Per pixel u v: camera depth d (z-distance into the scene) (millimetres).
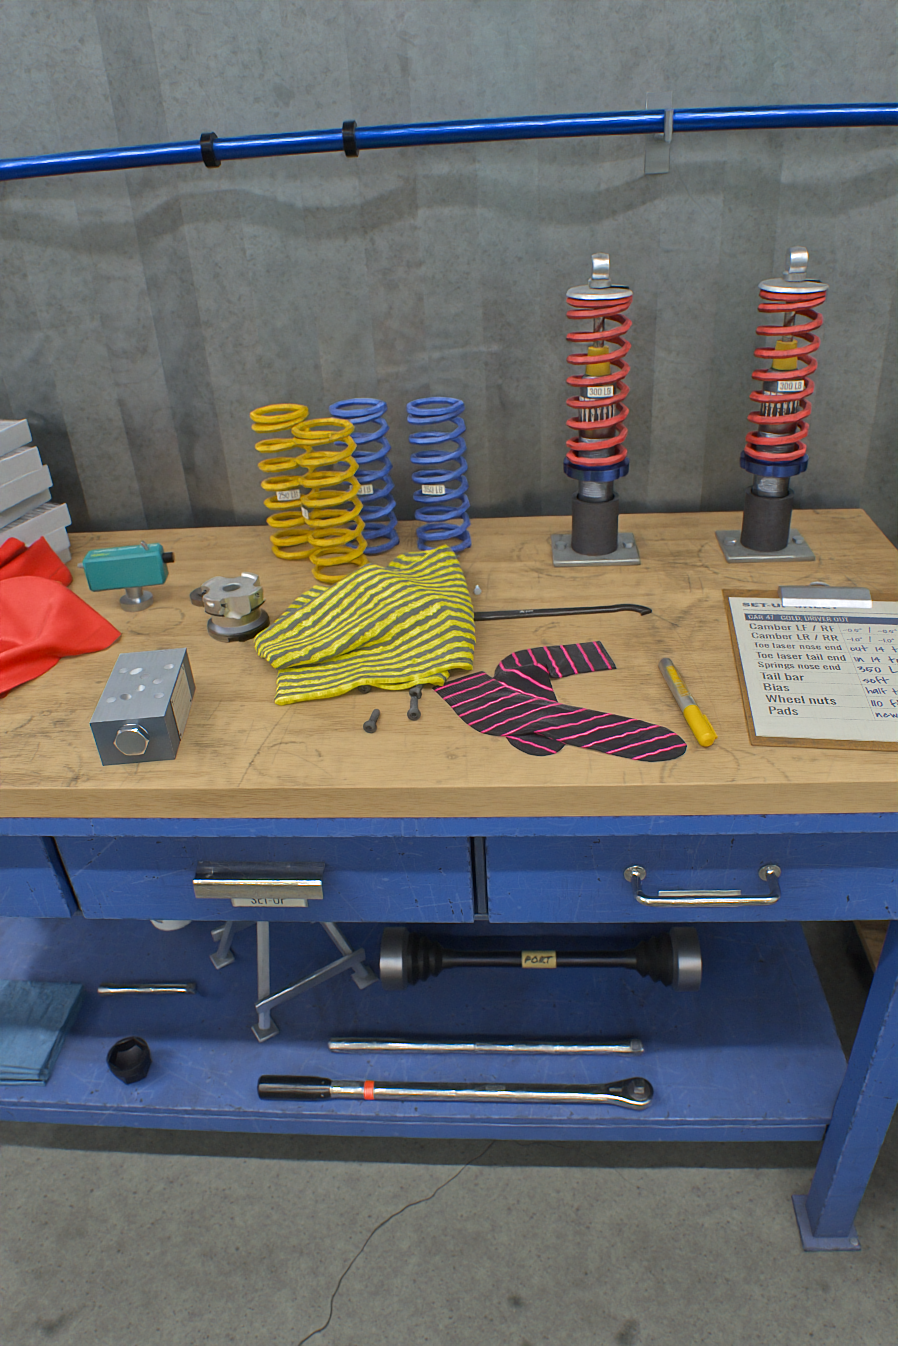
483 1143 1430
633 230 1165
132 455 1379
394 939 1394
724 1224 1297
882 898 904
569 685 952
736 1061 1281
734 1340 1166
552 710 905
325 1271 1275
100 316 1274
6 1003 1406
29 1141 1467
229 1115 1268
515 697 930
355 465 1131
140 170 1165
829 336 1228
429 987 1426
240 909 963
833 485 1325
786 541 1182
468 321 1226
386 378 1293
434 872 918
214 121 1116
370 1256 1290
